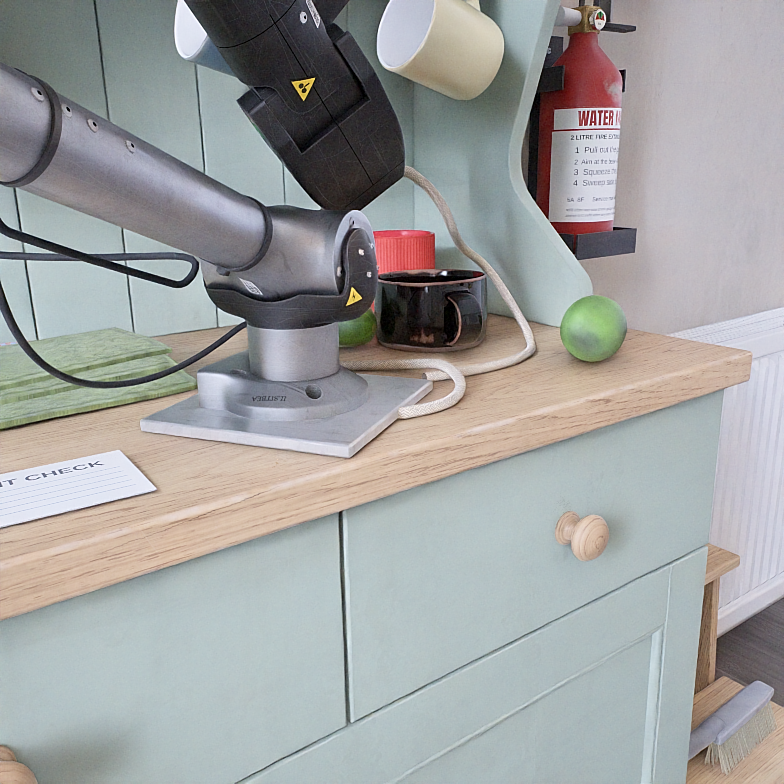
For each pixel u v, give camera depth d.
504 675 0.637
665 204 1.368
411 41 0.781
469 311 0.706
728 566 1.219
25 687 0.402
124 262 0.802
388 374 0.675
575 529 0.615
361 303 0.525
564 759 0.729
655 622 0.760
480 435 0.538
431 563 0.558
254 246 0.474
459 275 0.818
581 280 0.815
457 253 0.955
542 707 0.691
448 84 0.753
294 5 0.461
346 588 0.517
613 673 0.748
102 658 0.423
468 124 0.900
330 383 0.547
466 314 0.705
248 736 0.494
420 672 0.576
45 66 0.722
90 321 0.794
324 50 0.491
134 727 0.444
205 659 0.462
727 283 1.537
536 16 0.795
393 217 0.988
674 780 0.852
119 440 0.526
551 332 0.823
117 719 0.437
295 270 0.507
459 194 0.933
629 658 0.759
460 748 0.635
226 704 0.478
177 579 0.440
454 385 0.638
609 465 0.660
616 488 0.673
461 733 0.620
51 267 0.762
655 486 0.708
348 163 0.548
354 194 0.574
